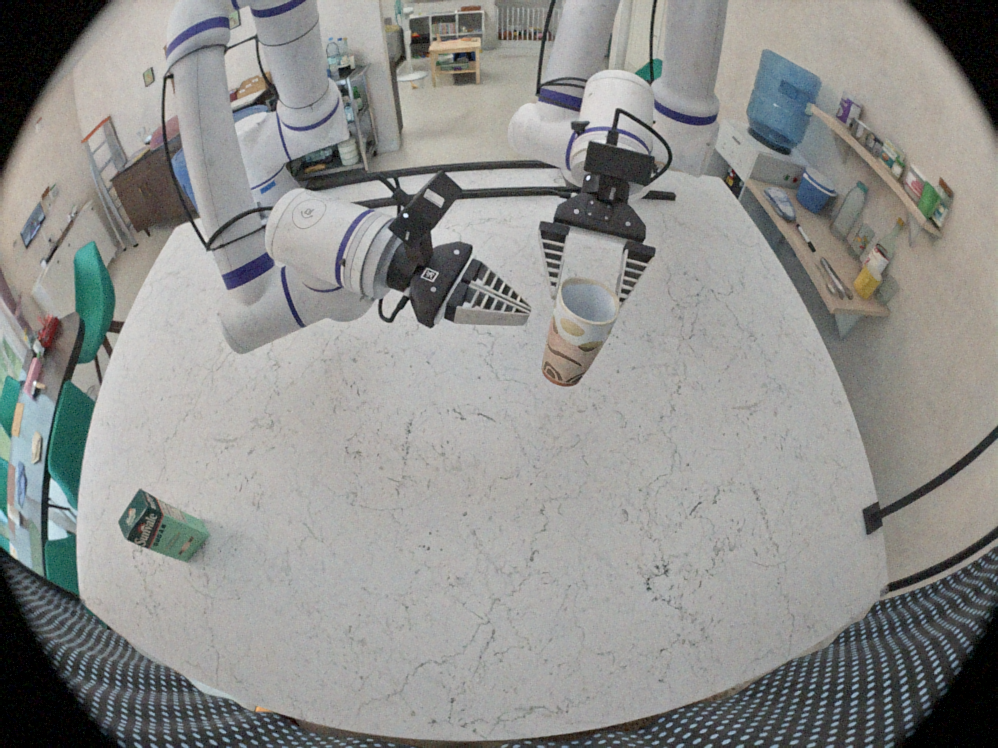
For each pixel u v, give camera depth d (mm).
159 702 188
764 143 1141
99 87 991
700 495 585
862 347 1059
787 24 862
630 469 612
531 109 581
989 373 388
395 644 465
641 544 548
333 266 413
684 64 549
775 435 636
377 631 474
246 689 380
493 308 436
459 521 569
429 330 750
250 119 737
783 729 196
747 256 893
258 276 477
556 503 585
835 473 587
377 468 609
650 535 555
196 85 294
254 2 287
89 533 453
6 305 707
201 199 389
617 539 554
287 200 402
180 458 592
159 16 848
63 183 1301
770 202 1102
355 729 377
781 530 541
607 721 398
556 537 557
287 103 643
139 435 607
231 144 384
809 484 581
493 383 692
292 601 484
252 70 1855
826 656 341
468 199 970
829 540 518
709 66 533
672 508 576
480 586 518
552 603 505
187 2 177
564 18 454
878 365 973
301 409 659
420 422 652
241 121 743
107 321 1327
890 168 668
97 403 638
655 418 658
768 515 558
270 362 710
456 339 739
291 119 698
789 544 526
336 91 723
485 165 1036
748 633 453
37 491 528
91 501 498
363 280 421
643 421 656
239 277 460
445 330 750
